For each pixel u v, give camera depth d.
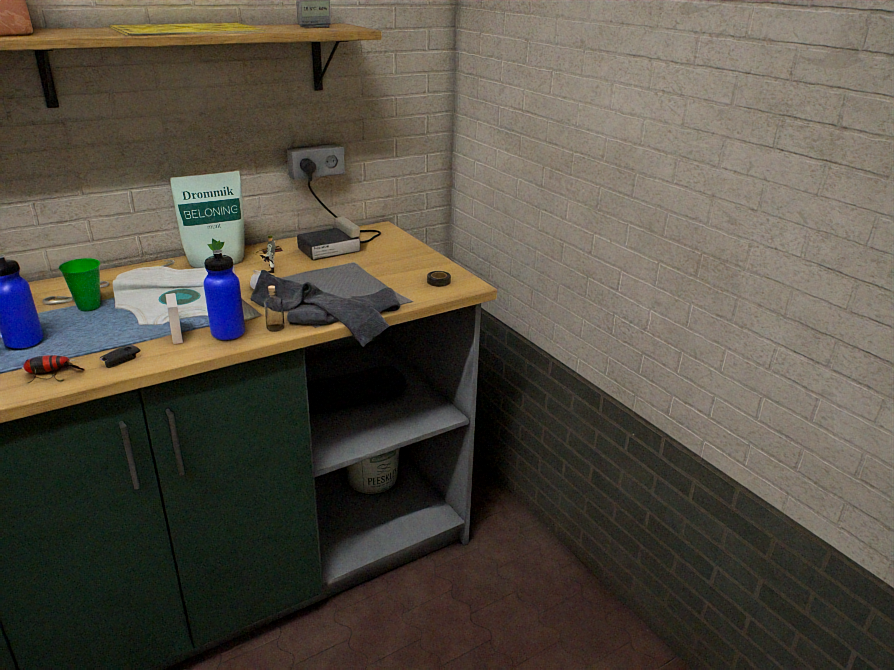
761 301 1.429
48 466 1.389
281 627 1.947
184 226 1.809
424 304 1.712
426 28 2.062
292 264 1.911
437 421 1.998
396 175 2.210
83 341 1.497
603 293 1.825
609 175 1.711
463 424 2.010
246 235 2.029
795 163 1.301
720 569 1.695
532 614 2.008
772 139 1.329
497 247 2.190
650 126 1.569
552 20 1.757
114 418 1.420
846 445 1.343
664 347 1.685
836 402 1.340
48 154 1.685
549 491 2.253
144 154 1.797
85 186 1.755
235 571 1.753
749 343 1.477
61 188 1.729
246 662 1.848
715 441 1.617
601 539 2.075
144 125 1.769
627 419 1.857
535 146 1.923
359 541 2.107
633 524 1.934
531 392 2.212
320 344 2.301
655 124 1.556
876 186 1.189
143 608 1.650
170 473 1.541
